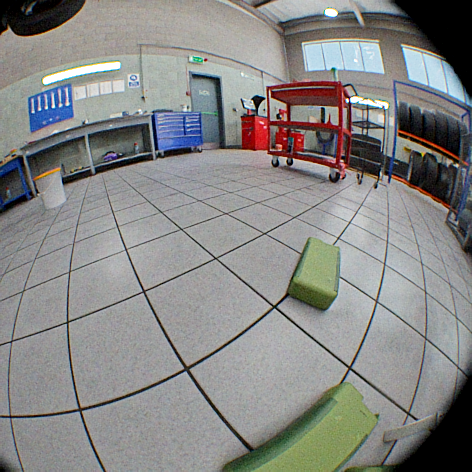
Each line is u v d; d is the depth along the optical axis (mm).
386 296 237
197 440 116
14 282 358
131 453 88
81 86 1875
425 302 158
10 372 125
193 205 766
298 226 549
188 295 343
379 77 1506
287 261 404
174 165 1984
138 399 166
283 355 212
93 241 559
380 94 1845
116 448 90
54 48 1031
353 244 427
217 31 2348
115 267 430
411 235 409
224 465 79
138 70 2271
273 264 401
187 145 3195
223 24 2246
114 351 233
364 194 902
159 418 143
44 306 298
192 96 3129
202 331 270
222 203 764
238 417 141
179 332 270
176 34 2073
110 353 229
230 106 3731
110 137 2719
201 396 174
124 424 128
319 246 362
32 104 1440
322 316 255
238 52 2943
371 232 473
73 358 206
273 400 154
